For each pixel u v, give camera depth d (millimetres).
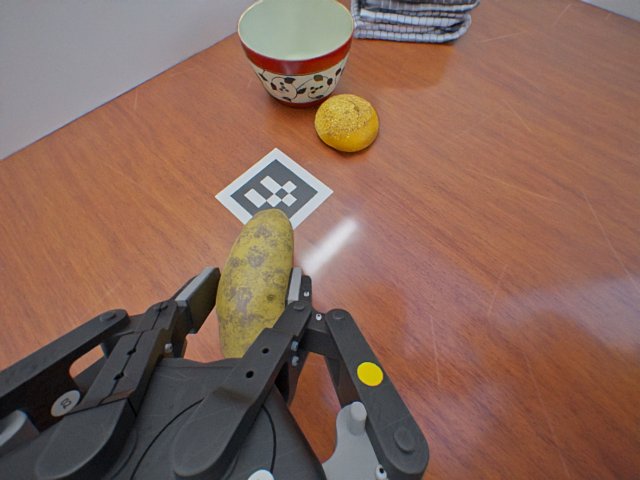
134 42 277
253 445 55
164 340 83
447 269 211
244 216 232
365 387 68
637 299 200
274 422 59
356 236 224
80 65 258
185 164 258
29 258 217
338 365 97
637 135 270
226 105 292
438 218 231
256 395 60
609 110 286
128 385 62
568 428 167
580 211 233
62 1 223
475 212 233
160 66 311
